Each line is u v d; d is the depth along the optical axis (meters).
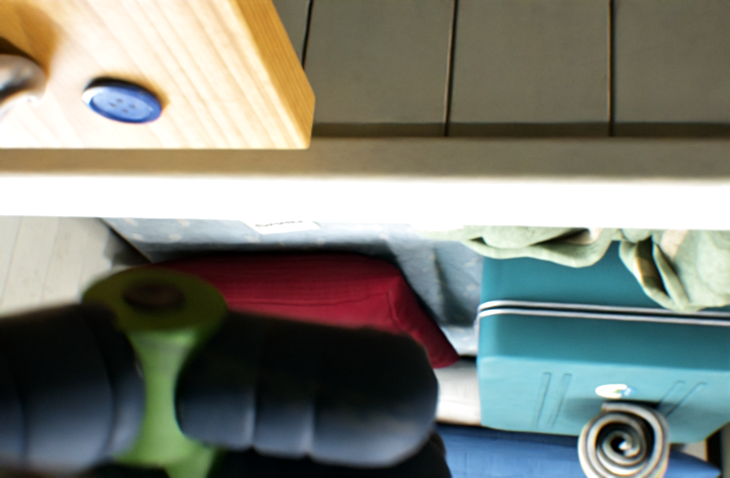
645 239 0.749
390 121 0.440
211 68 0.331
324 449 0.088
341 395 0.085
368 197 0.427
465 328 1.478
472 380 1.598
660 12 0.434
